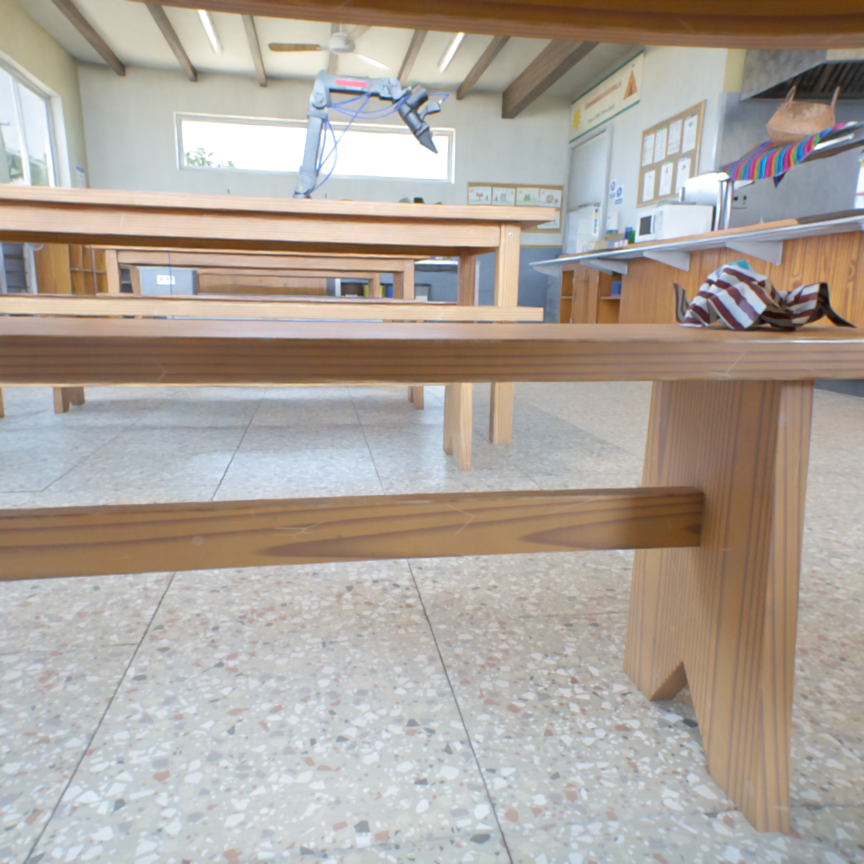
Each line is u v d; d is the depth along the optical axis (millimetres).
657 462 808
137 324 625
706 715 722
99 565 629
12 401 2979
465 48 7376
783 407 601
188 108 8428
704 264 4734
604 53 7501
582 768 726
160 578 1182
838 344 566
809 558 1322
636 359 541
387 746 754
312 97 2362
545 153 9192
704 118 6040
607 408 3038
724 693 690
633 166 7346
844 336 584
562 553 1317
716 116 5866
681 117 6373
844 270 3520
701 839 640
